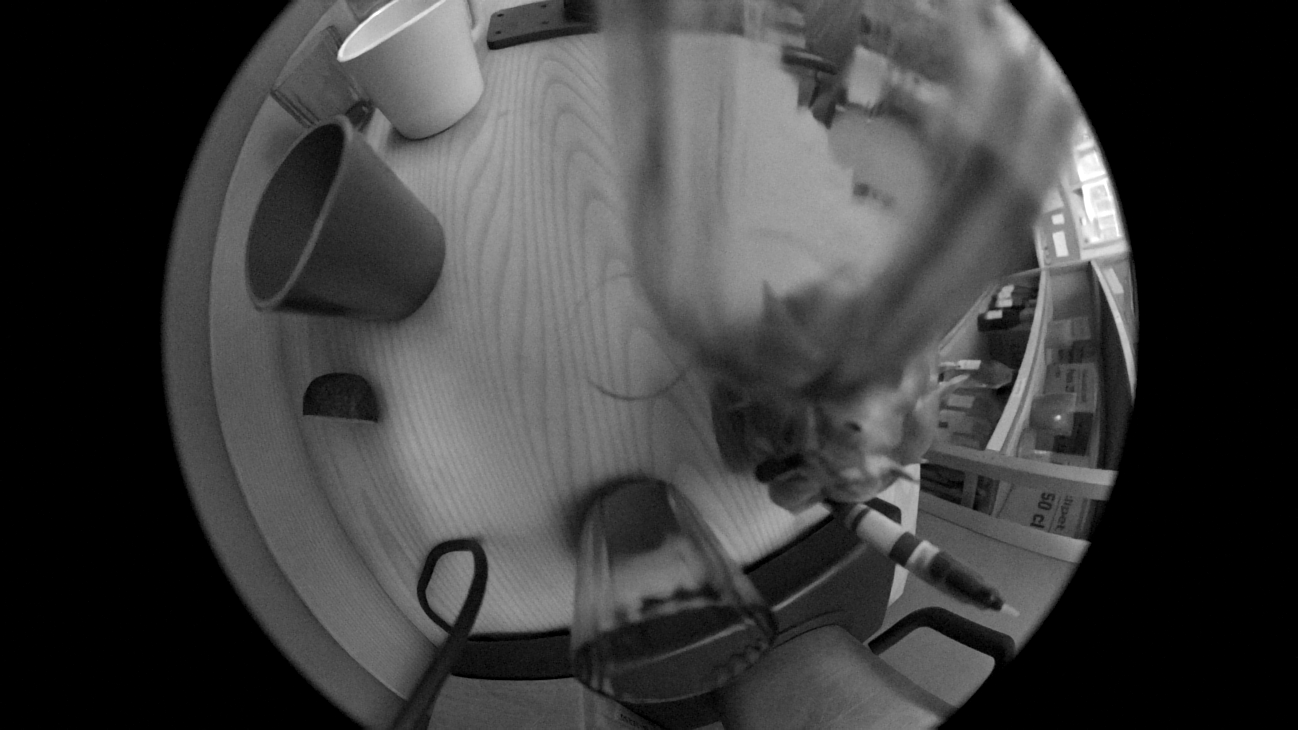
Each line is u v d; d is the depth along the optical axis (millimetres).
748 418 122
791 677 75
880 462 80
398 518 123
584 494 146
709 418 160
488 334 143
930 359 93
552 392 147
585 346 151
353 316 91
